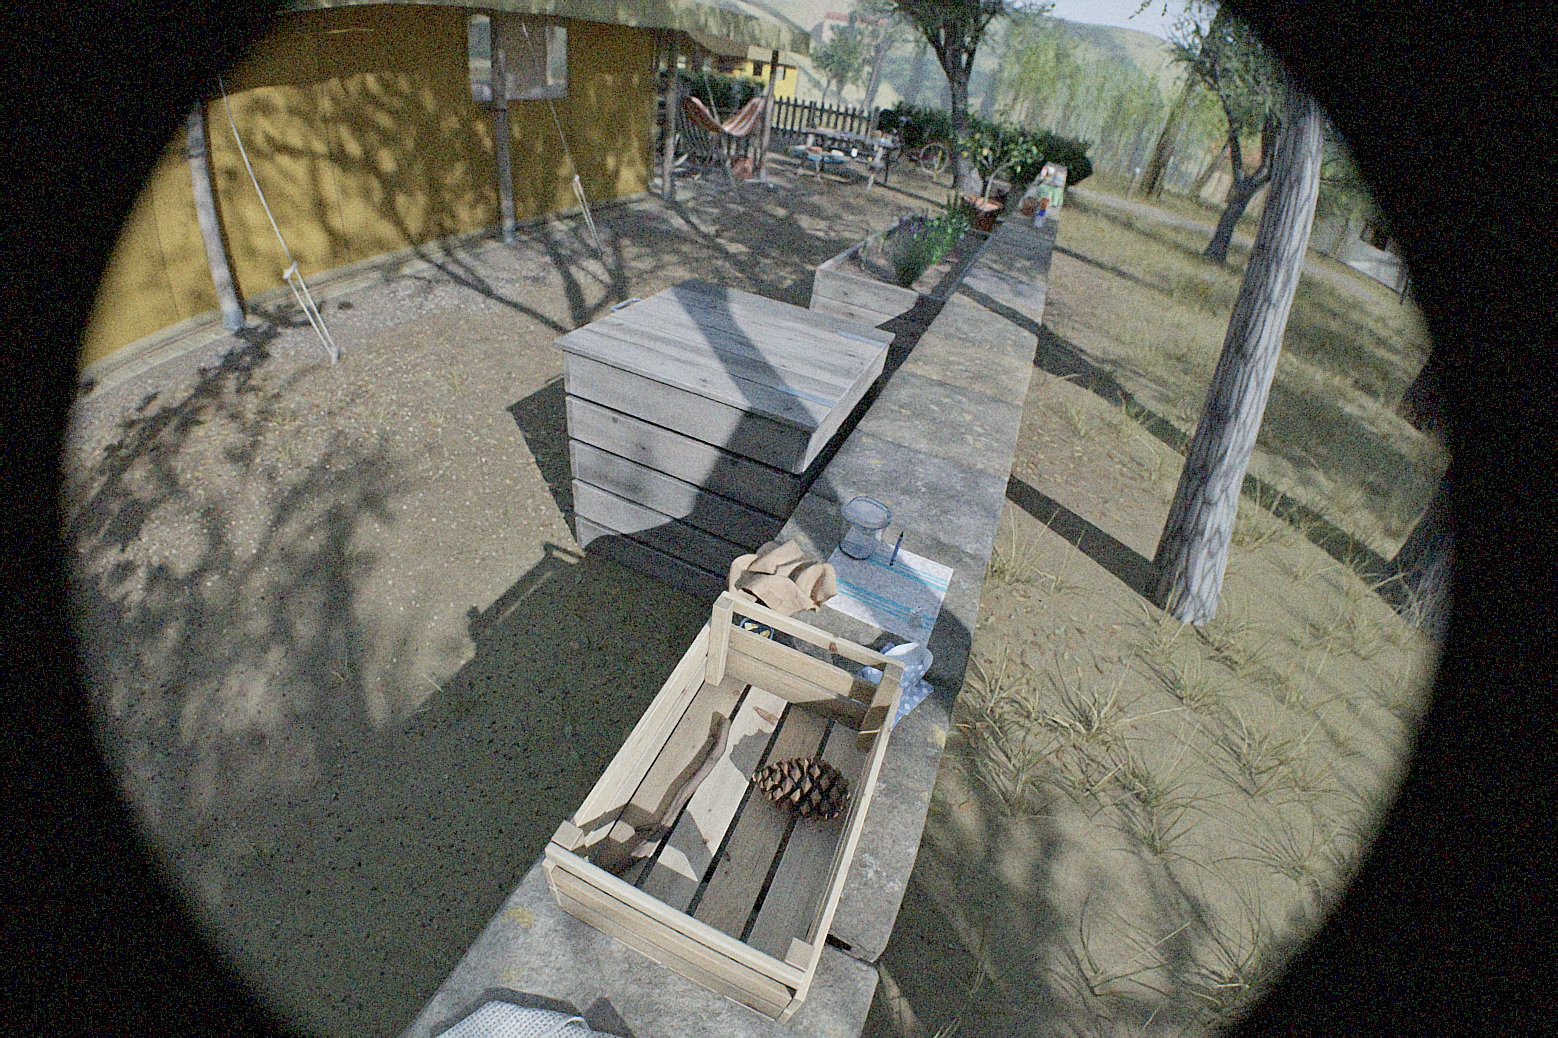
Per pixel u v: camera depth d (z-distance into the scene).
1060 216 10.771
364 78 3.632
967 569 1.294
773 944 0.687
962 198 4.720
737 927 0.698
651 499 1.943
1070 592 2.343
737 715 0.934
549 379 3.244
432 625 1.878
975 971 1.231
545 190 5.628
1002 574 2.379
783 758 0.886
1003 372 2.208
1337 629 2.306
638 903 0.553
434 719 1.624
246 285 3.510
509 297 4.127
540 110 5.164
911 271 3.394
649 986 0.643
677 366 1.713
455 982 0.613
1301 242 1.701
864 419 1.776
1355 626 2.336
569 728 1.666
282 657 1.693
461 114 4.464
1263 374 1.879
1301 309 7.974
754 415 1.603
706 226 6.346
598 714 1.712
